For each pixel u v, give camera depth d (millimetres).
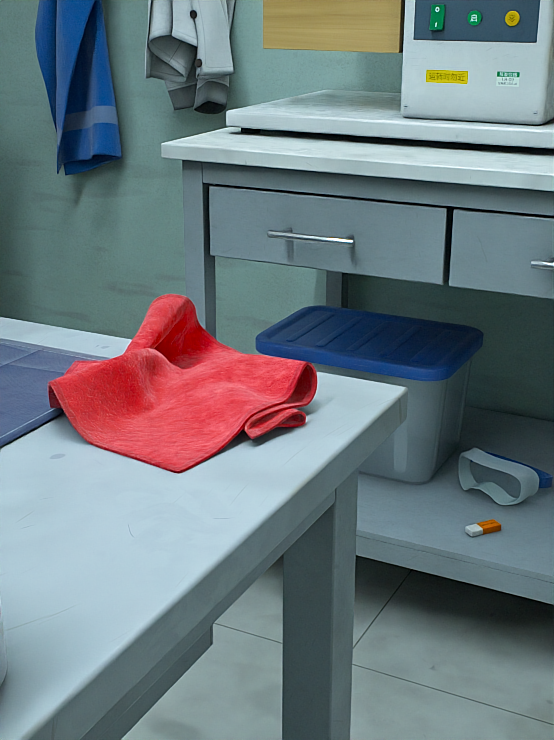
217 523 555
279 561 2191
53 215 2862
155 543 535
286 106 1972
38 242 2914
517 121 1724
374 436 693
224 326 2724
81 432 651
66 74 2537
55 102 2646
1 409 696
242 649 1906
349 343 2097
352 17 1838
